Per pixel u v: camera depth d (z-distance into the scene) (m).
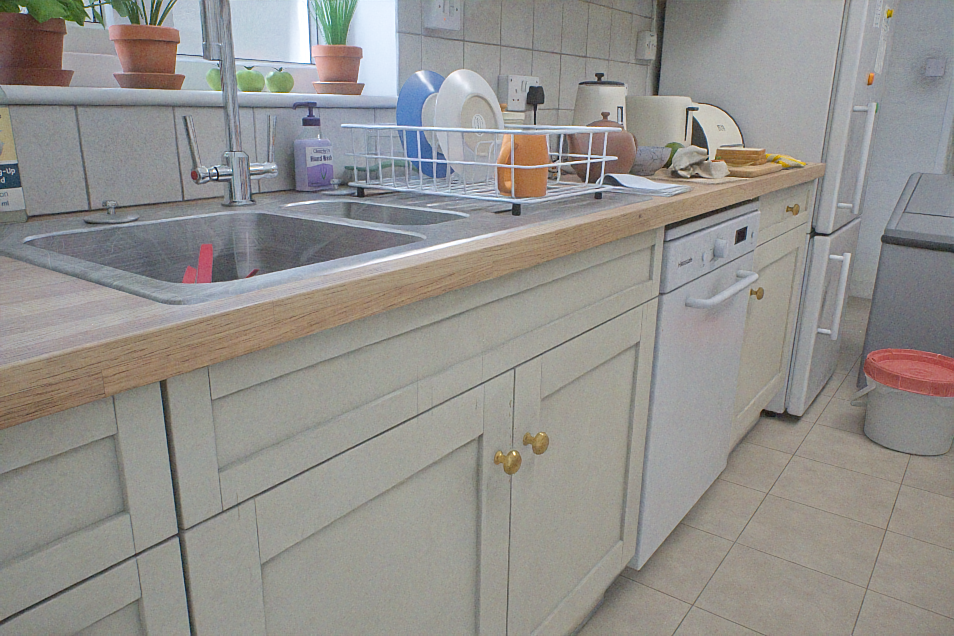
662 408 1.471
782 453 2.313
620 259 1.207
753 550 1.801
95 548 0.529
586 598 1.345
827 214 2.295
